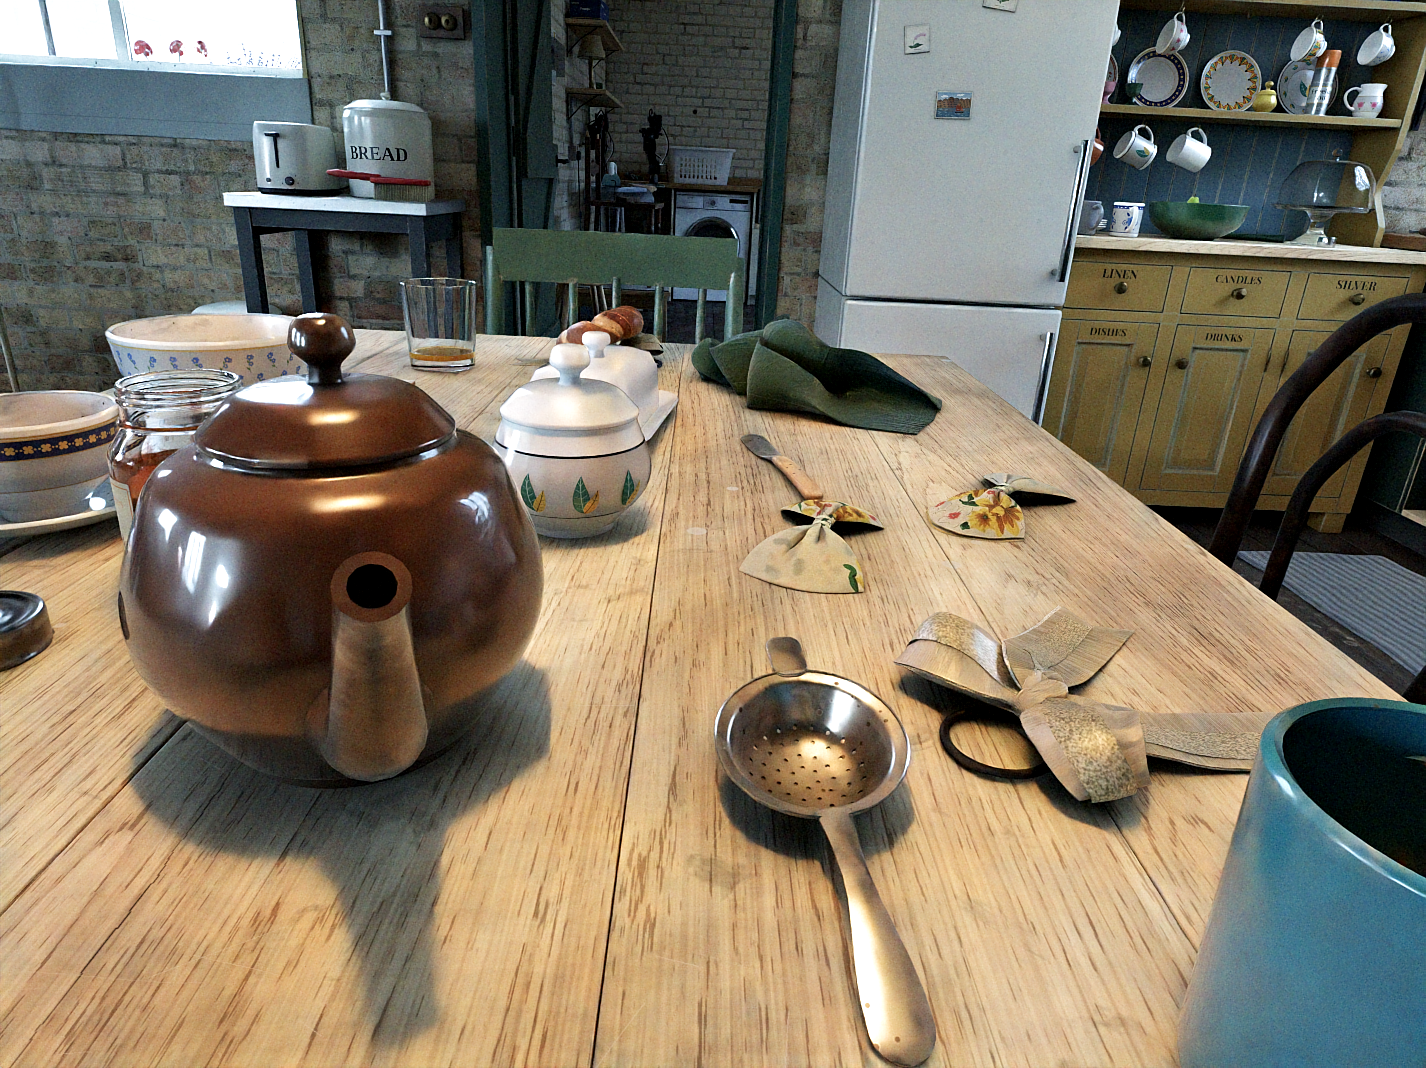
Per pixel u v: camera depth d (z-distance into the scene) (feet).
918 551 1.757
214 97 9.072
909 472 2.241
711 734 1.146
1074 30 7.051
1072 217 7.369
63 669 1.216
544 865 0.917
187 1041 0.717
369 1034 0.730
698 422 2.599
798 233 9.609
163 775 1.020
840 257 8.186
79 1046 0.709
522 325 11.073
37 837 0.920
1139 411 8.810
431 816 0.977
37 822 0.940
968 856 0.959
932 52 7.101
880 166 7.404
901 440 2.521
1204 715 1.236
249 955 0.797
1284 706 1.277
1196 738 1.174
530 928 0.840
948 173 7.426
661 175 24.608
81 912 0.832
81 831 0.935
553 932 0.837
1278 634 1.491
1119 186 9.392
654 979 0.793
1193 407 8.801
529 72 10.762
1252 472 3.149
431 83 9.069
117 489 1.345
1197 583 1.675
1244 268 8.321
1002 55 7.112
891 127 7.297
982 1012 0.777
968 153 7.371
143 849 0.911
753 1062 0.723
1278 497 9.144
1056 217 7.556
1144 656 1.397
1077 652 1.382
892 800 1.040
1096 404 8.785
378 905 0.857
